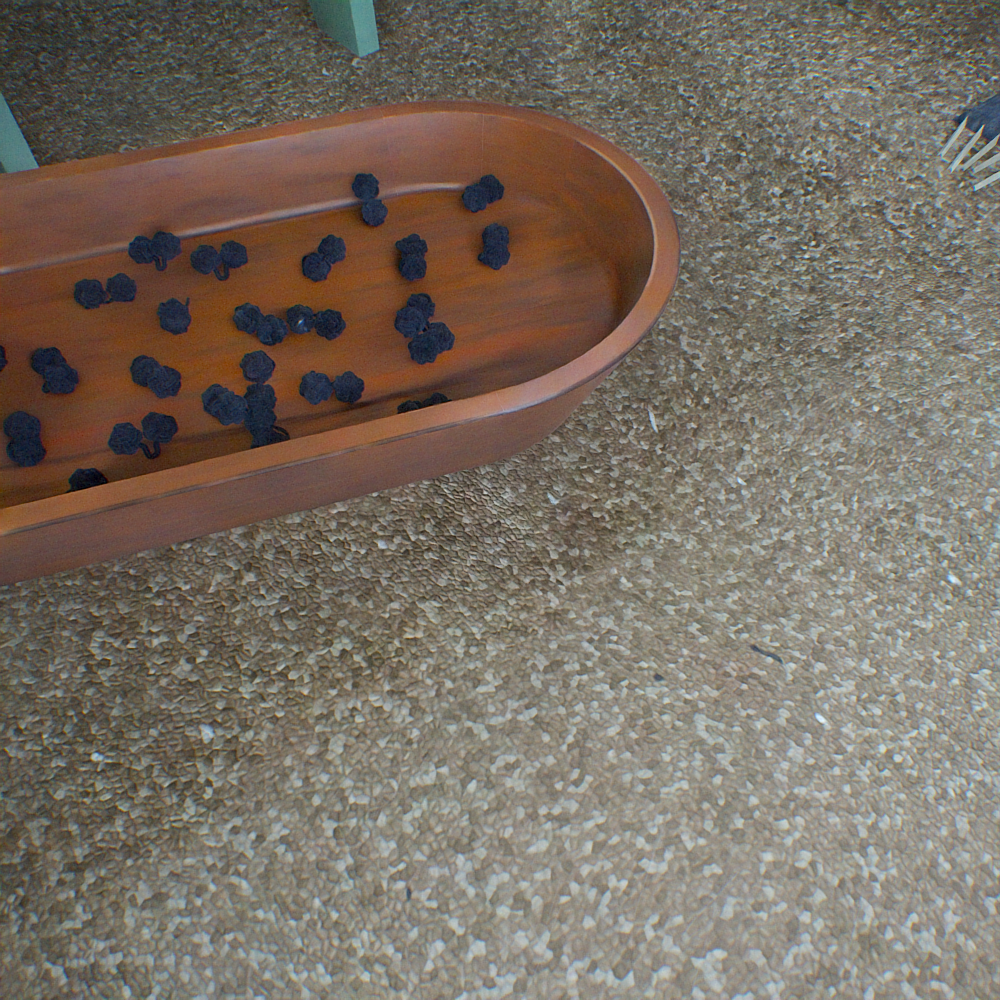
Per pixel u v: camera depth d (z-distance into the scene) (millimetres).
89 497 281
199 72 561
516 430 328
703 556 343
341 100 539
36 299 388
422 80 550
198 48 579
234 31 591
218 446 337
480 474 368
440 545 348
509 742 301
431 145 416
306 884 275
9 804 291
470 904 271
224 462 288
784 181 483
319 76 555
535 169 411
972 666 314
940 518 351
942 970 258
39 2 620
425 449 316
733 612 328
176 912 271
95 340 373
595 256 398
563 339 368
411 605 332
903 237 453
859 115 519
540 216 416
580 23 589
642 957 262
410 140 414
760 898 270
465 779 294
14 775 297
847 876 274
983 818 283
